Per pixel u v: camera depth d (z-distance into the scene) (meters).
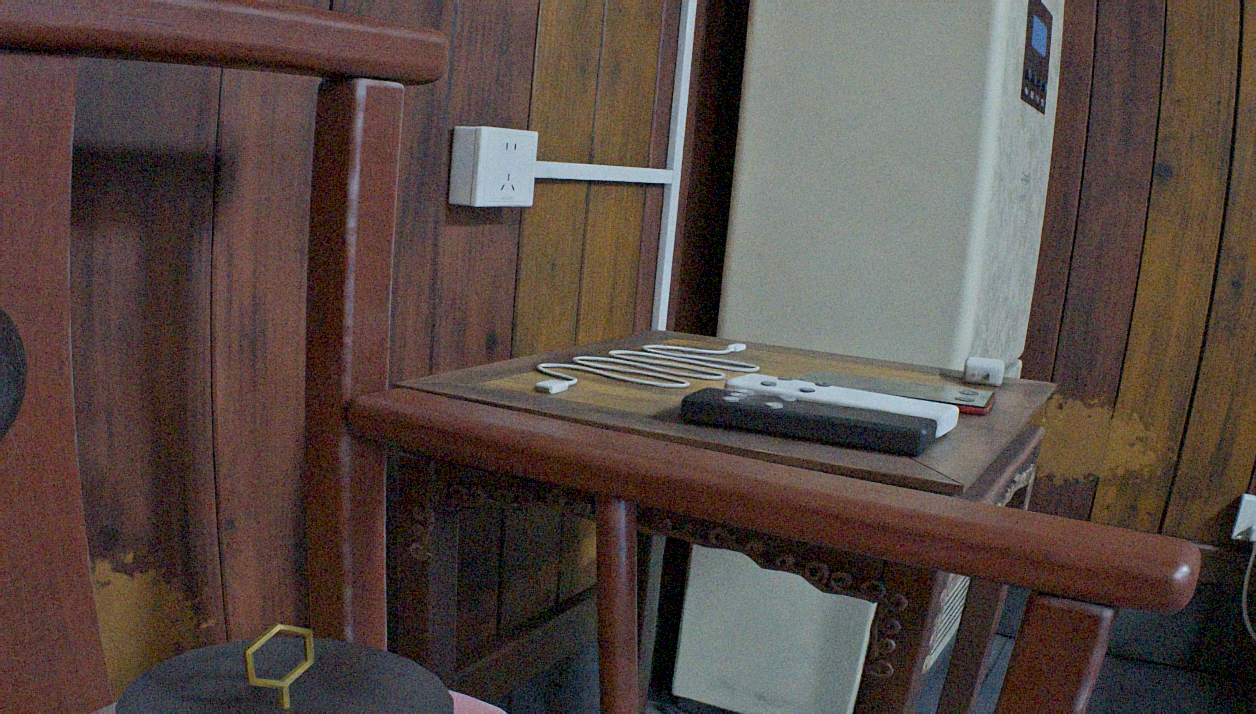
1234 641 1.614
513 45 0.991
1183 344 1.595
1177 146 1.545
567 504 0.749
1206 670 1.644
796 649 1.386
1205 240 1.551
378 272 0.638
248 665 0.288
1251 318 1.534
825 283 1.284
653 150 1.269
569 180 1.124
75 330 0.645
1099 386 1.671
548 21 1.029
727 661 1.440
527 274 1.092
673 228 1.327
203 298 0.736
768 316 1.326
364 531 0.672
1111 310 1.642
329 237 0.621
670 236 1.324
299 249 0.811
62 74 0.442
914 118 1.196
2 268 0.440
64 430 0.485
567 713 1.366
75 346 0.647
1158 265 1.594
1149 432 1.643
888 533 0.464
